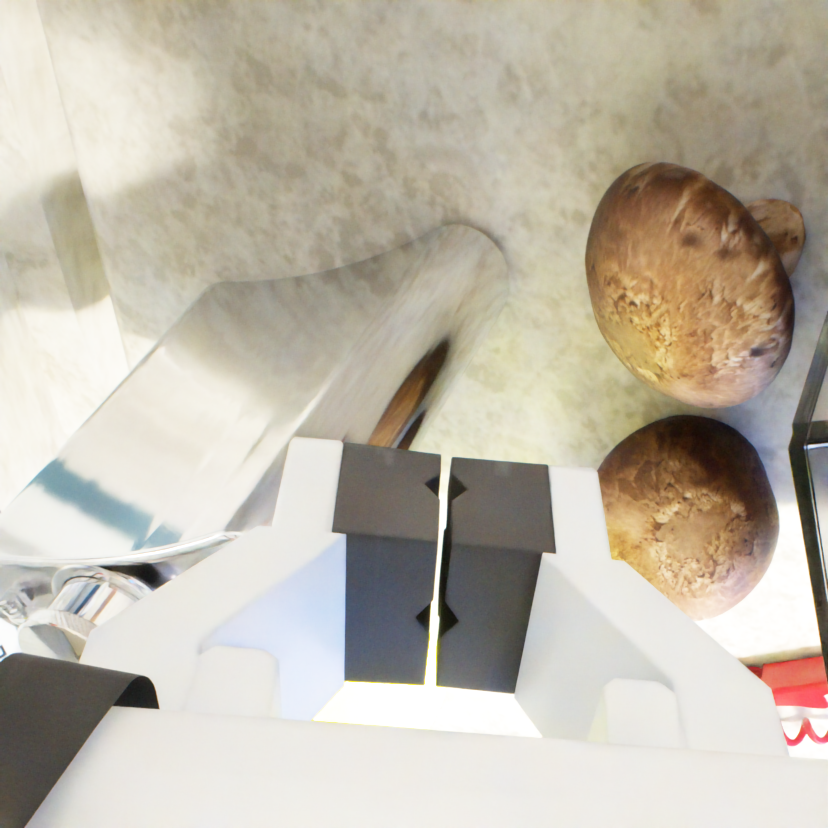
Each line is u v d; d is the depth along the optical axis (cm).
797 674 28.9
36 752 5.3
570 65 18.9
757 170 19.3
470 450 27.4
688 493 22.9
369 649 9.6
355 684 31.8
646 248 17.9
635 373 20.8
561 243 21.8
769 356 19.1
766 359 19.1
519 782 5.8
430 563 8.9
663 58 18.3
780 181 19.3
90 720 5.6
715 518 23.1
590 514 9.2
